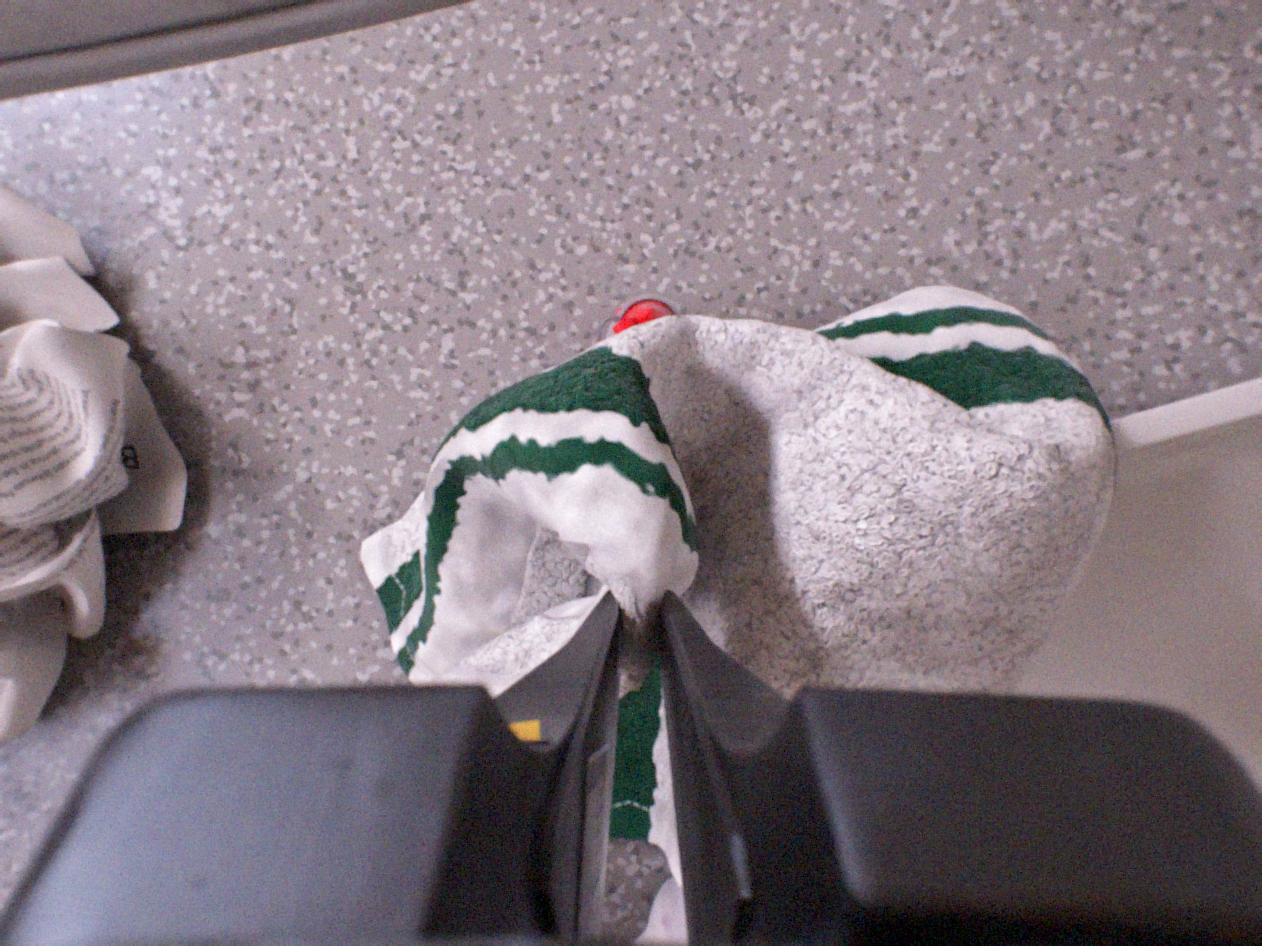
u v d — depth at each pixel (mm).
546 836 63
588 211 241
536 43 247
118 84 250
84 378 197
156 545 234
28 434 197
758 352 170
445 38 248
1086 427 158
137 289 243
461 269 240
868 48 243
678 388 173
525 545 197
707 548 194
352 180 244
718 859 71
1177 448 218
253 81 249
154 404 238
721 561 187
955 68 241
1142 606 219
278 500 234
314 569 231
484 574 193
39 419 202
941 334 182
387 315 239
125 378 220
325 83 248
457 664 186
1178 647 218
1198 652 218
